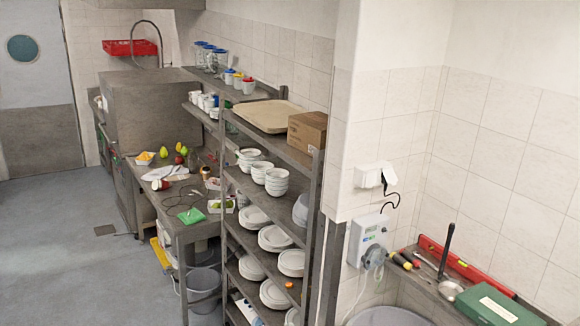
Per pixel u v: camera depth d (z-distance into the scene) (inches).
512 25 53.78
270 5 102.35
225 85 114.18
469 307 56.99
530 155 54.86
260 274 106.14
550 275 55.44
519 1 52.50
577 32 47.69
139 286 136.01
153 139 147.12
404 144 66.01
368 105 58.73
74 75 195.37
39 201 181.08
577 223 51.42
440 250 68.94
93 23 191.69
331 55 85.97
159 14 179.00
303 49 93.96
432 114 66.88
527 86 53.59
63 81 194.11
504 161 58.10
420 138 67.56
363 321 76.60
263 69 111.04
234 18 120.01
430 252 70.88
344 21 54.86
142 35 204.67
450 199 67.07
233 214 113.49
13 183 194.51
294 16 94.58
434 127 67.21
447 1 59.19
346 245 67.87
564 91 49.97
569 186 51.43
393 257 68.04
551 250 54.74
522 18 52.57
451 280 64.31
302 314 79.27
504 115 56.90
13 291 130.80
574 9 47.53
